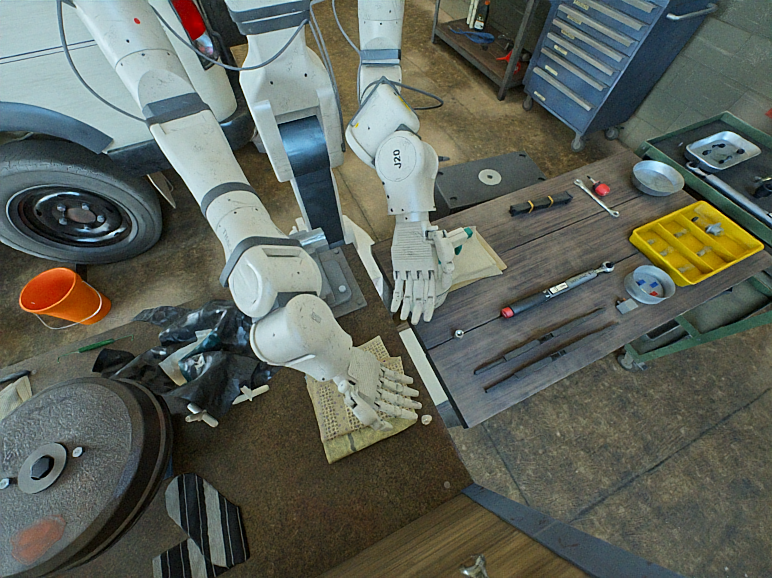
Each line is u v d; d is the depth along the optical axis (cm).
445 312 75.0
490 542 31.1
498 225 88.7
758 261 81.4
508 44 291.0
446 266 42.4
